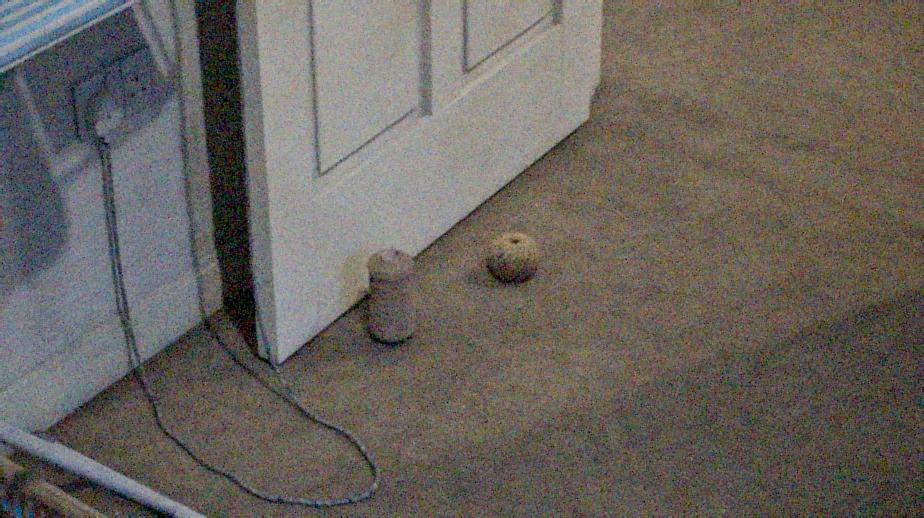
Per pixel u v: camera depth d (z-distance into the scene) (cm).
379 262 311.1
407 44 315.9
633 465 293.2
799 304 326.4
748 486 289.3
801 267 335.2
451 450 296.2
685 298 327.9
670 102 381.0
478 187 347.2
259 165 294.0
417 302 327.2
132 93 293.3
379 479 289.9
